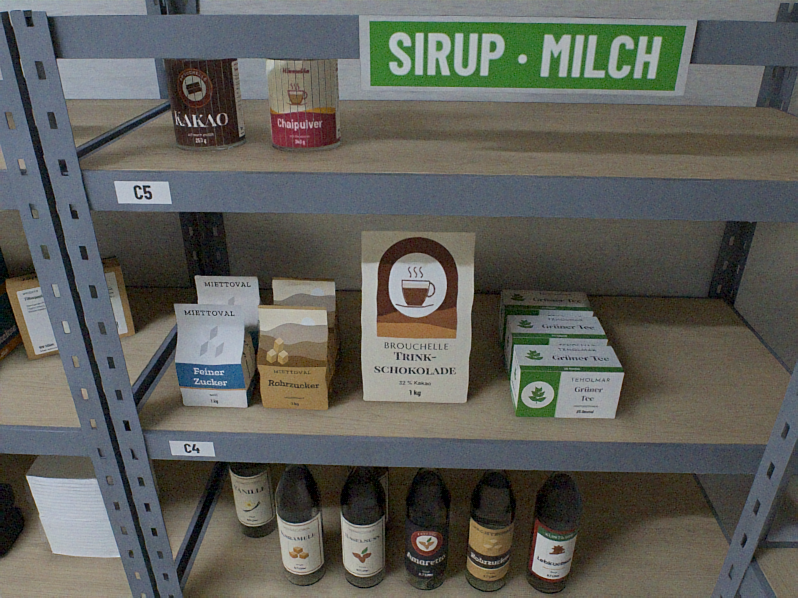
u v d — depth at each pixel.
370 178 0.660
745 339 1.055
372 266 0.831
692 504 1.225
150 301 1.167
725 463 0.823
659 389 0.927
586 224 1.151
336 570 1.088
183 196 0.676
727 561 0.691
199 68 0.697
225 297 0.935
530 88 0.613
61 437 0.841
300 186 0.667
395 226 1.165
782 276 1.185
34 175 0.667
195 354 0.848
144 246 1.201
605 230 1.155
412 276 0.829
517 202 0.667
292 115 0.717
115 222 1.180
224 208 0.681
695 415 0.872
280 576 1.076
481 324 1.097
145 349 1.019
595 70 0.602
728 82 1.027
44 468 1.041
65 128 0.643
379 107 0.985
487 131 0.840
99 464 0.857
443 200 0.669
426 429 0.845
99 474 0.866
